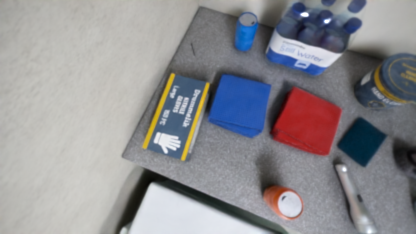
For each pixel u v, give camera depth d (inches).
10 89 9.37
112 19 13.76
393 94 18.69
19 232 12.70
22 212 12.37
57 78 11.38
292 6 17.14
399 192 19.98
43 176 12.87
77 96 13.20
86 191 17.92
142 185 32.04
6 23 8.40
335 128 20.01
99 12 12.54
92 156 16.98
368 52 24.85
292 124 20.30
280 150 21.49
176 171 20.96
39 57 10.07
